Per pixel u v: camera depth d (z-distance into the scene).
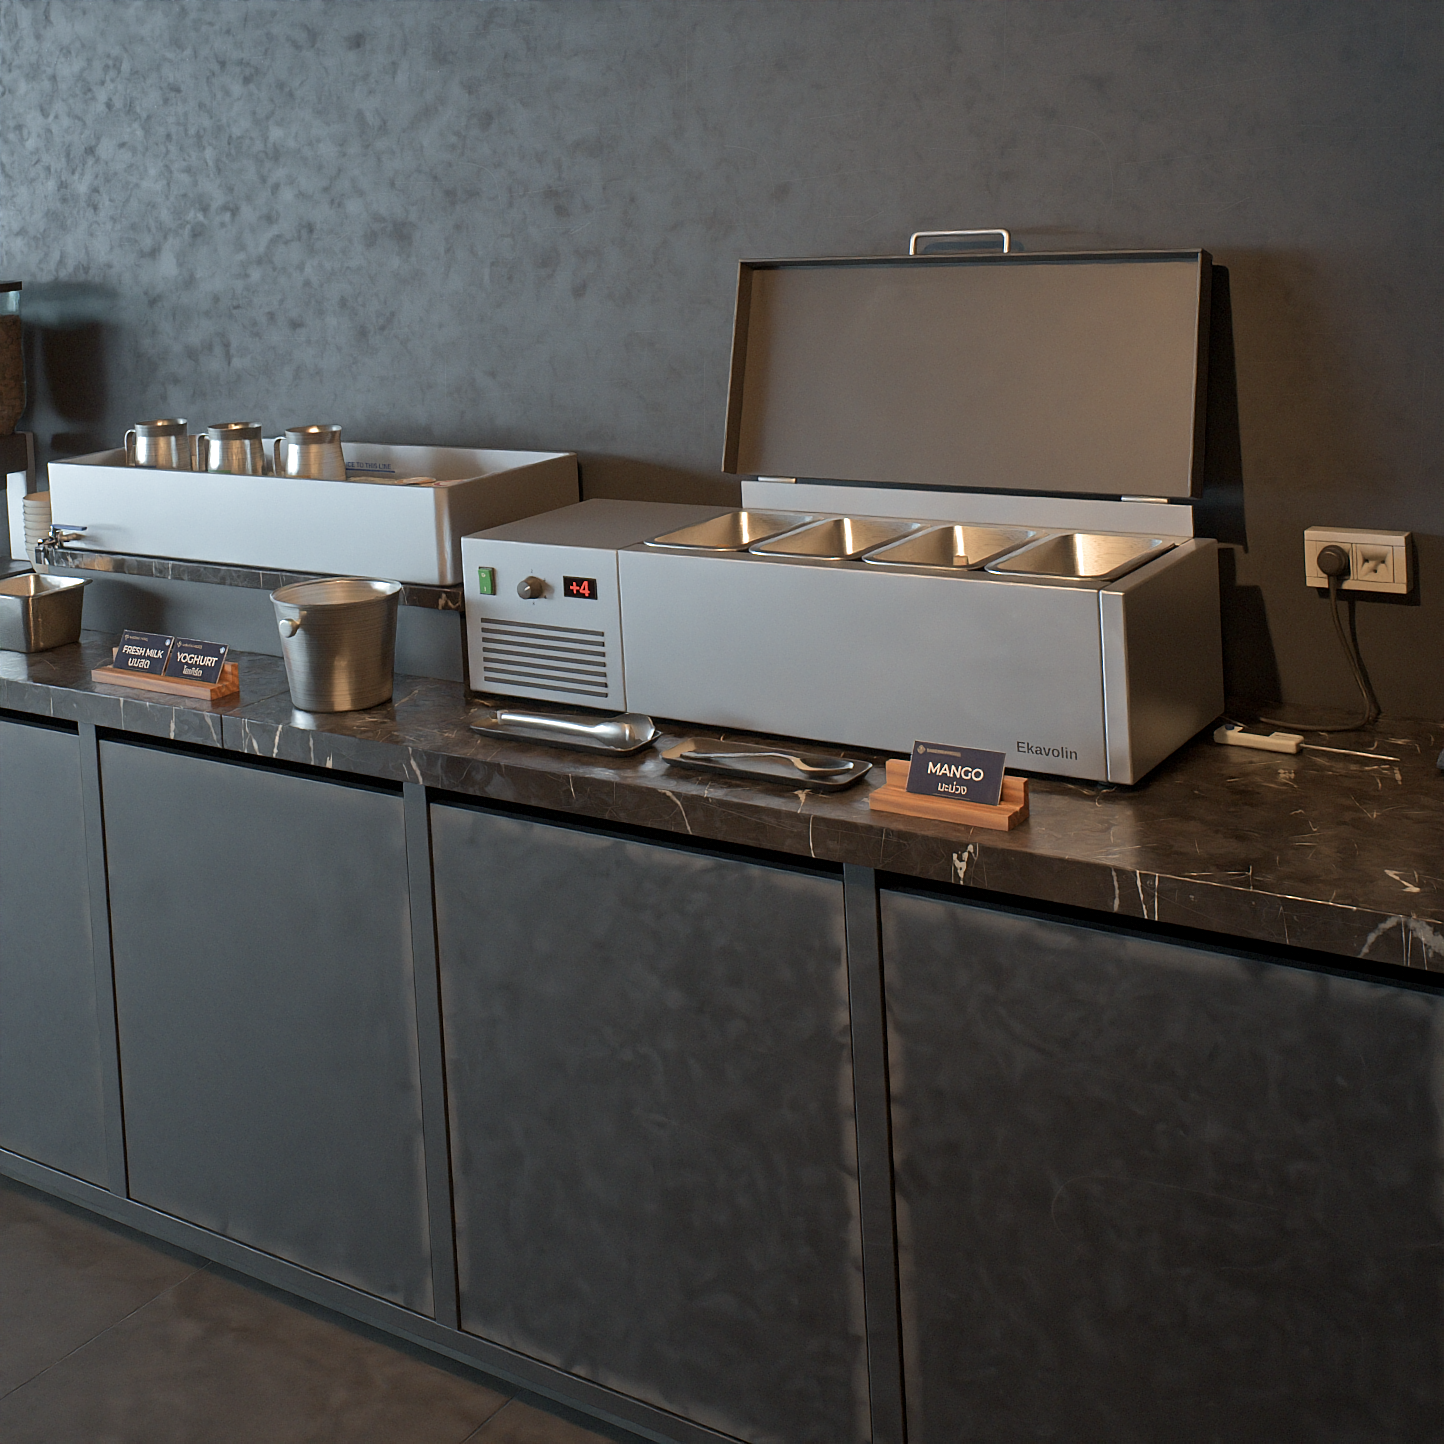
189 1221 2.987
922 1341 2.236
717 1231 2.396
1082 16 2.678
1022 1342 2.161
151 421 3.565
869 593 2.421
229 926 2.883
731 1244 2.385
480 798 2.740
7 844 3.186
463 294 3.364
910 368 2.775
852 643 2.440
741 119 3.011
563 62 3.205
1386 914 1.867
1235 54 2.559
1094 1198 2.099
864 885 2.237
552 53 3.217
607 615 2.663
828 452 2.827
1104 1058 2.081
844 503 2.806
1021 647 2.305
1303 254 2.524
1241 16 2.551
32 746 3.130
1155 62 2.622
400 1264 2.721
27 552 3.805
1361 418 2.495
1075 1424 2.130
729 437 2.897
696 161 3.065
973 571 2.380
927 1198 2.220
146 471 3.293
